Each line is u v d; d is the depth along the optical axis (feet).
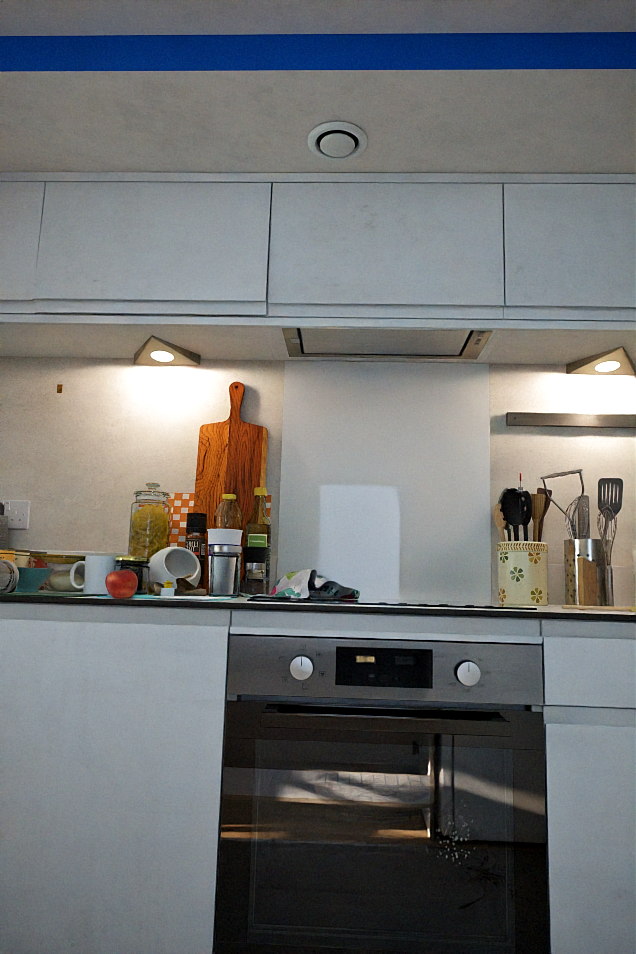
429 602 5.230
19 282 5.777
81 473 6.724
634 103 4.907
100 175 5.906
